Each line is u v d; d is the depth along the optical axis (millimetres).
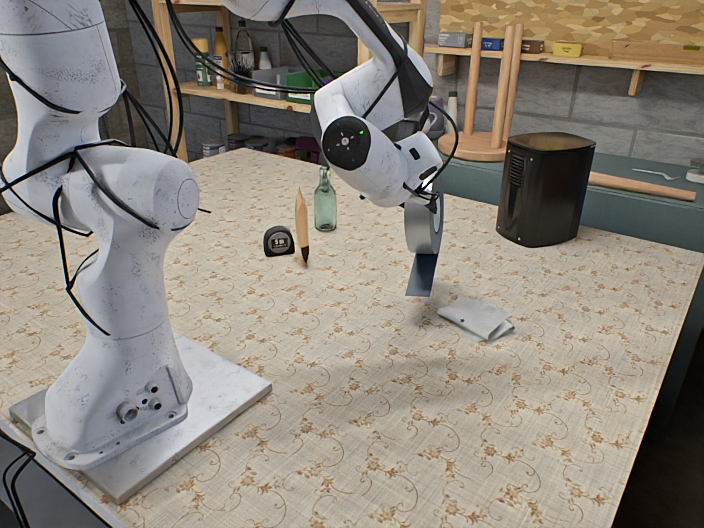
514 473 743
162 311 772
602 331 1054
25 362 944
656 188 1542
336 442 789
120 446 744
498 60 2034
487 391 893
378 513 683
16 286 1177
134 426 775
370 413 843
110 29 2994
